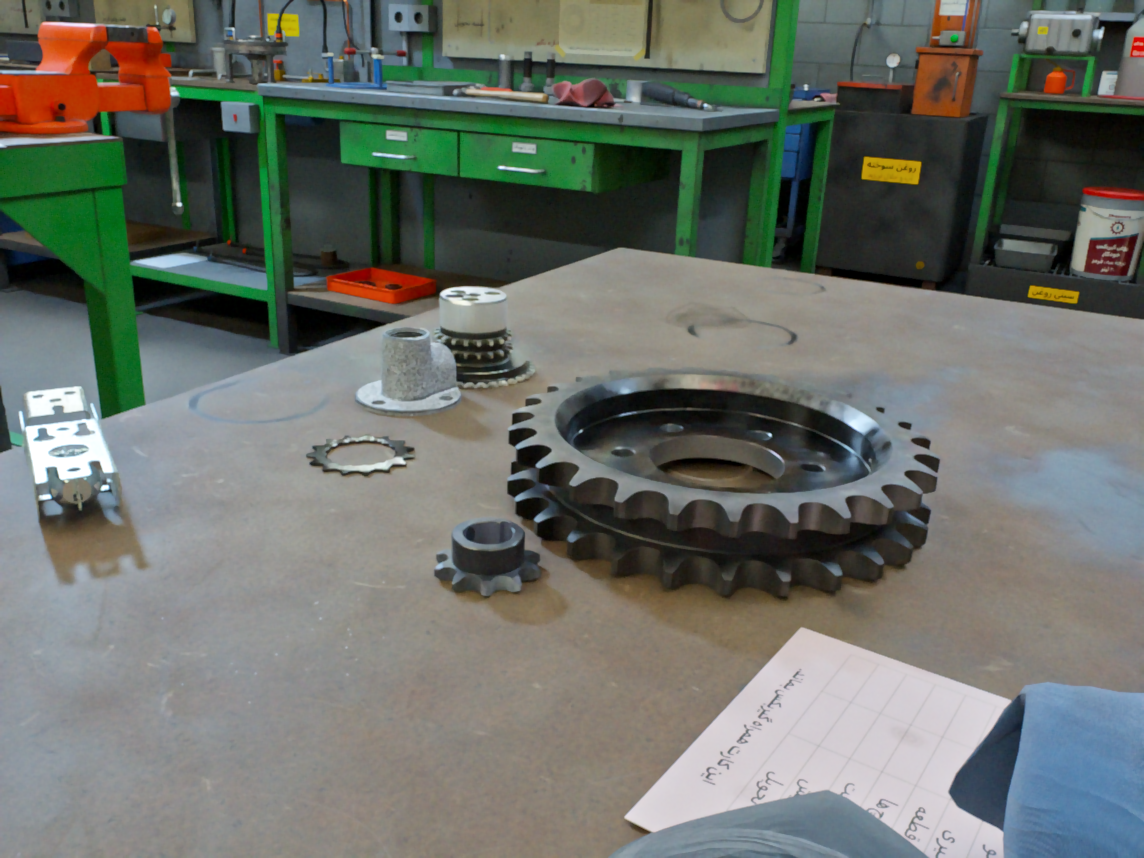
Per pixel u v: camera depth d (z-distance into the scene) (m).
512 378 0.745
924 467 0.512
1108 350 0.908
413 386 0.686
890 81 5.153
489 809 0.332
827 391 0.620
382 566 0.481
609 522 0.496
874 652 0.429
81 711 0.370
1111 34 4.757
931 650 0.433
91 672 0.393
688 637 0.434
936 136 4.639
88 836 0.313
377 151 3.072
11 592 0.445
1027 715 0.261
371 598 0.453
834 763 0.359
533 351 0.828
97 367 1.896
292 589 0.458
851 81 4.918
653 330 0.906
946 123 4.604
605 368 0.792
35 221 1.679
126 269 1.851
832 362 0.835
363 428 0.649
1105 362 0.870
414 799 0.335
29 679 0.387
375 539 0.506
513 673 0.404
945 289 4.963
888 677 0.411
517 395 0.723
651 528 0.483
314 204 4.055
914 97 4.668
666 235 3.388
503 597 0.459
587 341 0.863
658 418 0.622
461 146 2.929
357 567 0.479
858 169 4.842
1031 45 4.454
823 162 3.714
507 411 0.690
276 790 0.336
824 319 0.970
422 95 2.953
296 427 0.646
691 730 0.375
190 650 0.409
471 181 3.682
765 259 3.252
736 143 2.840
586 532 0.492
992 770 0.306
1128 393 0.789
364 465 0.588
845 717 0.384
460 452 0.618
